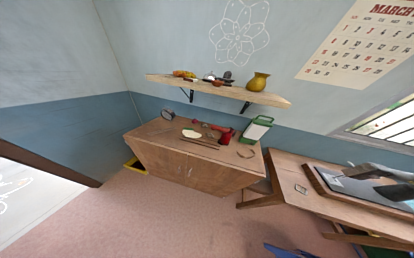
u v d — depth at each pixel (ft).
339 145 2.192
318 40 1.261
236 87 1.694
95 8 1.618
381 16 1.043
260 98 1.234
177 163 2.047
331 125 1.941
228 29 1.399
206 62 1.747
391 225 1.488
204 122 2.690
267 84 1.740
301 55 1.391
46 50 1.387
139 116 3.344
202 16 1.376
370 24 1.091
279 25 1.259
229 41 1.482
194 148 1.793
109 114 2.472
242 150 1.949
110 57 2.039
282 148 2.685
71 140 2.024
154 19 1.528
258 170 1.594
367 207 1.595
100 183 3.046
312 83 1.572
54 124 1.732
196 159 1.696
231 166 1.589
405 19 1.021
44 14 1.275
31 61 1.324
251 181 1.737
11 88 1.280
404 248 1.836
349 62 1.320
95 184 2.907
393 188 1.633
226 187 2.295
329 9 1.094
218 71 1.796
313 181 1.890
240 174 1.661
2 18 1.085
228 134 1.797
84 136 2.194
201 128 2.407
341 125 1.894
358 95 1.529
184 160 1.853
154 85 2.349
